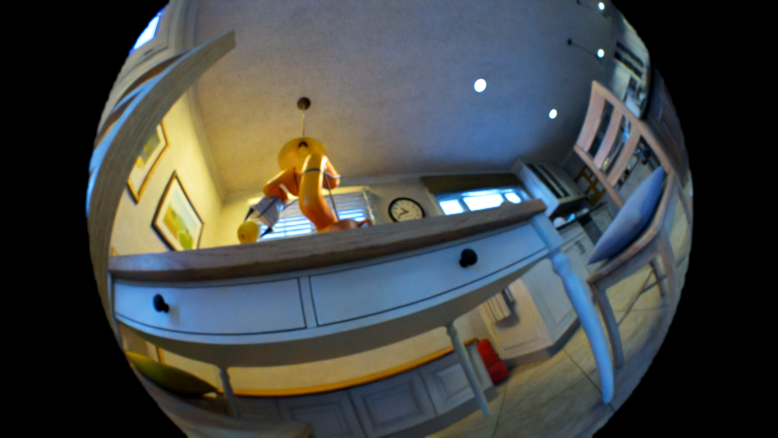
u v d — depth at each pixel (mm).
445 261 379
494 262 396
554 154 3580
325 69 1446
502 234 454
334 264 336
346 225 460
